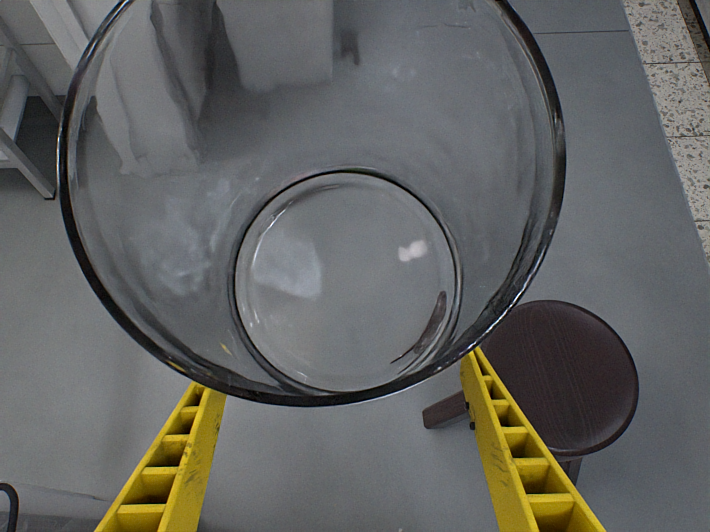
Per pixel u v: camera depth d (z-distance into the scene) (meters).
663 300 1.561
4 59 1.499
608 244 1.634
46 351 1.504
